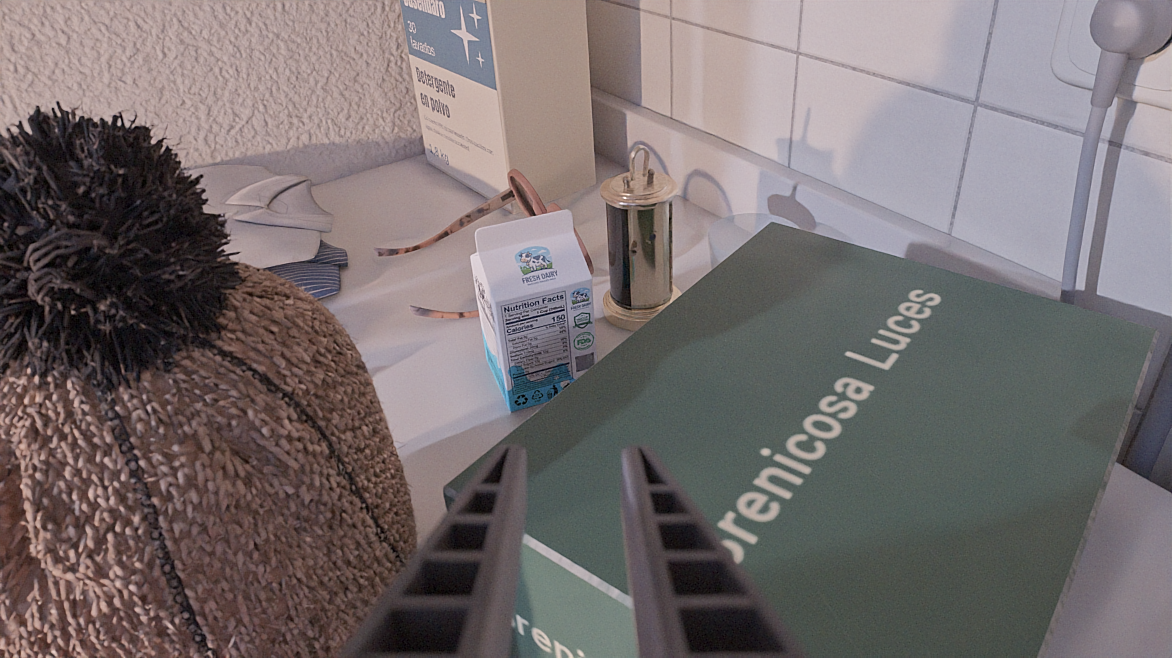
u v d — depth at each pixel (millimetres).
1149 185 431
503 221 731
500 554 112
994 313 380
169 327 241
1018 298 389
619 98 810
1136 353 349
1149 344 354
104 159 235
